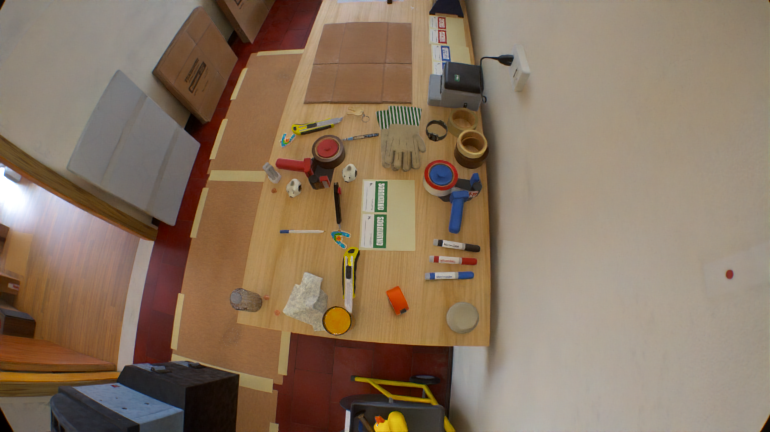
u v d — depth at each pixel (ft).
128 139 4.383
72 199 3.420
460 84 3.197
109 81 3.869
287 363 4.752
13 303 4.806
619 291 1.126
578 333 1.404
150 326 4.903
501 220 2.954
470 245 2.900
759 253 0.462
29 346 3.362
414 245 2.976
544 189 2.023
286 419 4.383
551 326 1.718
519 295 2.315
